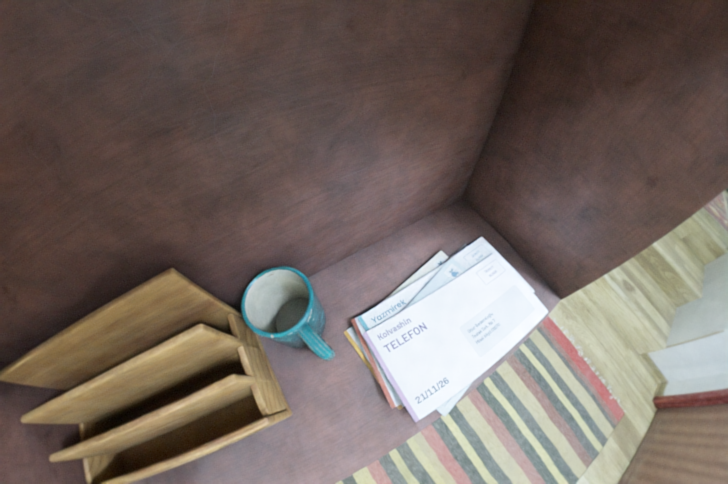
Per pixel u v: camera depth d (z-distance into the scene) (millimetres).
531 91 198
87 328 119
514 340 235
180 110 98
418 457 829
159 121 95
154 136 98
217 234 175
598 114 152
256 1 78
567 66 153
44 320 110
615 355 996
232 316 218
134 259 140
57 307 114
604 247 199
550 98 185
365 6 103
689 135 92
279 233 217
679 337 754
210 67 91
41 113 53
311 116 146
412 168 252
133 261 140
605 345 1039
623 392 868
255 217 186
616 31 102
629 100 123
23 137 52
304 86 127
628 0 81
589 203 199
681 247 978
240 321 229
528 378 992
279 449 193
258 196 172
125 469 148
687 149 98
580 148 183
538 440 812
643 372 904
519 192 279
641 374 901
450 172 303
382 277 308
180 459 131
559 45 148
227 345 185
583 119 167
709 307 664
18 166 56
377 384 234
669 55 80
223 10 74
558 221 243
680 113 92
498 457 797
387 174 238
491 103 232
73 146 72
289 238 230
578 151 186
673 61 79
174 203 133
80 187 86
